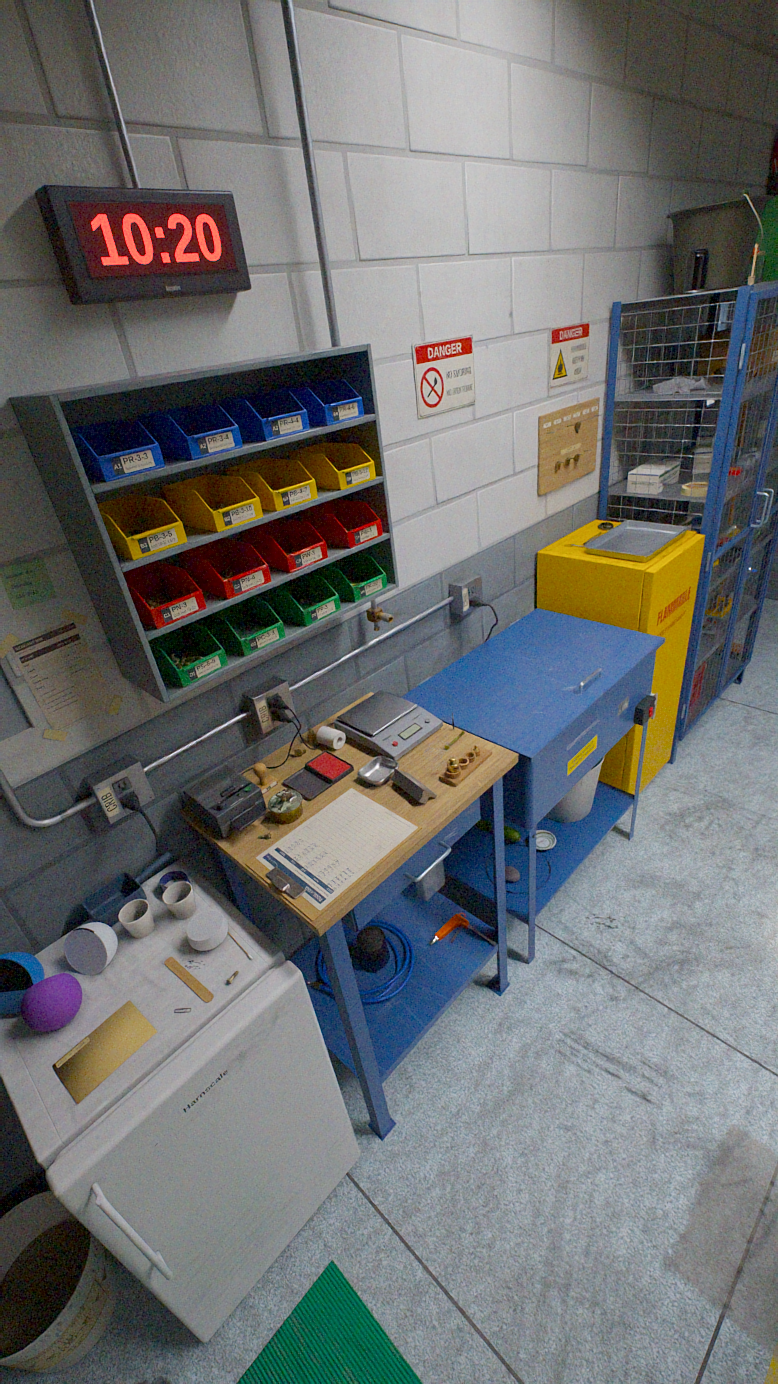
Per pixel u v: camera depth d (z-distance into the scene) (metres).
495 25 1.439
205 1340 1.314
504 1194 1.518
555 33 1.579
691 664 2.522
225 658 1.217
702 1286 1.338
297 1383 1.281
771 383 2.226
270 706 1.500
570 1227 1.449
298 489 1.216
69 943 1.207
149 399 1.133
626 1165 1.539
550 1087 1.712
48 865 1.274
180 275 1.071
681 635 2.345
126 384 0.933
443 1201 1.520
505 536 2.095
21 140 0.903
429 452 1.709
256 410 1.273
